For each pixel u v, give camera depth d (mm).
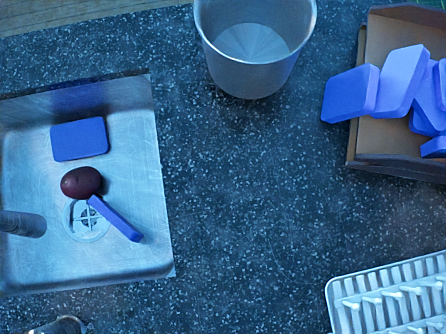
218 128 821
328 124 821
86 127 996
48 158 1014
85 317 774
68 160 999
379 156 706
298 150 815
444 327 736
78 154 995
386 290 739
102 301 778
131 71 846
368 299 698
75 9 1843
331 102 794
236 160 813
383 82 733
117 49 845
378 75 720
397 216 796
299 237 792
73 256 982
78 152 995
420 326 729
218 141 818
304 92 830
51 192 1003
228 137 819
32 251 984
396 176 807
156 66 839
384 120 749
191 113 826
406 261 755
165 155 815
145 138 1019
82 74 838
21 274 976
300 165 811
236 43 842
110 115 1022
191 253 790
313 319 772
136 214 995
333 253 788
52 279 972
